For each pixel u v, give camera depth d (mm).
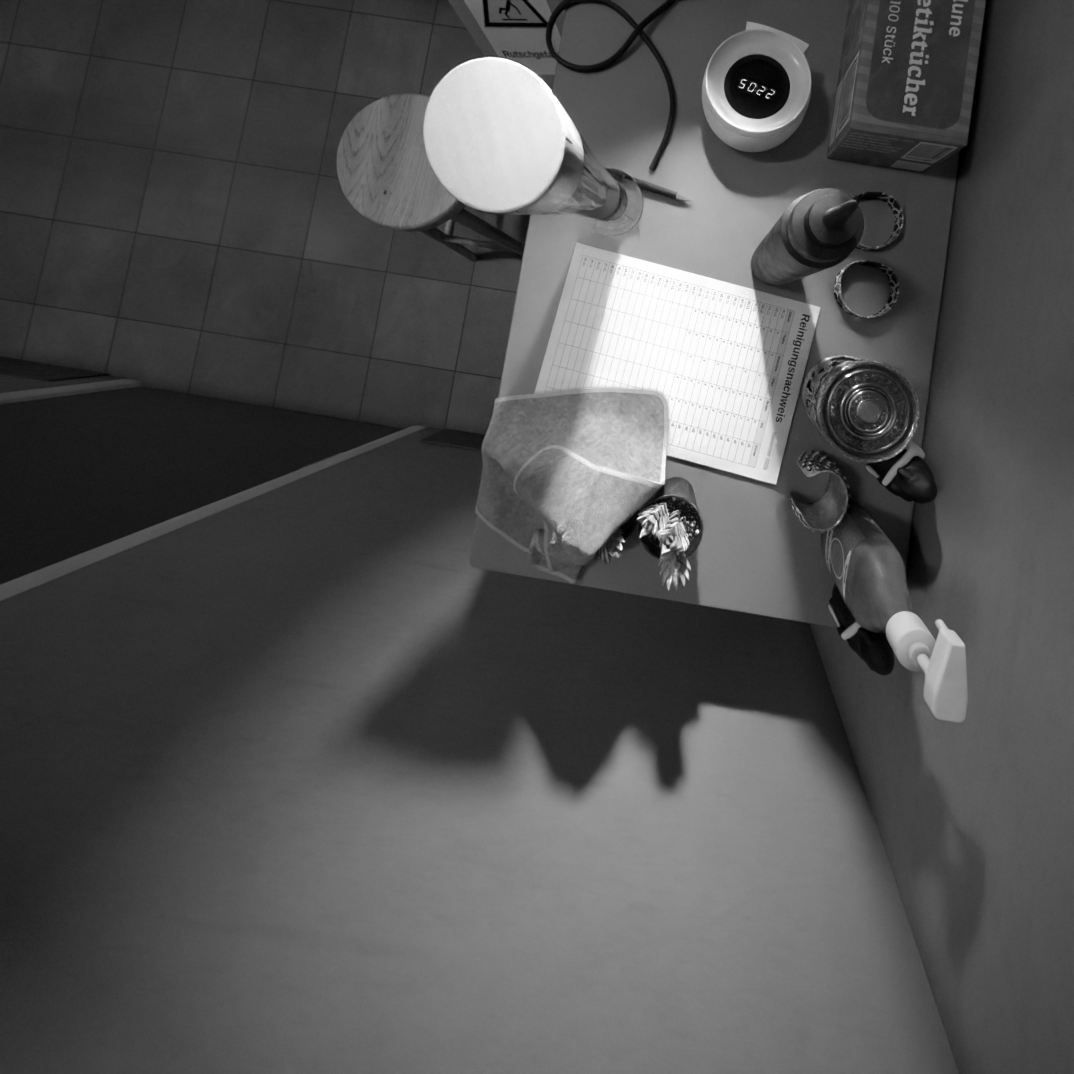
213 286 1118
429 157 184
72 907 249
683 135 385
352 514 673
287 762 336
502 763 359
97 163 1135
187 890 263
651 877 302
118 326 1115
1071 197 256
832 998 260
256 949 245
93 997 222
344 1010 229
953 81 320
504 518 363
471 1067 219
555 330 374
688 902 292
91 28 1152
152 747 332
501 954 257
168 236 1125
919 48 321
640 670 470
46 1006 217
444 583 555
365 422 1100
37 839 274
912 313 377
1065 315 247
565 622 522
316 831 299
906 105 319
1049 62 292
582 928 272
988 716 258
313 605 489
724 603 366
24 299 1120
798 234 211
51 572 478
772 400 370
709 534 369
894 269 379
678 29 390
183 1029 217
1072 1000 188
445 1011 234
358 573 549
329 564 557
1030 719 230
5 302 1119
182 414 971
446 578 565
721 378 371
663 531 275
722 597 367
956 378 341
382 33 1147
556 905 281
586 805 338
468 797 332
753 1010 251
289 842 291
